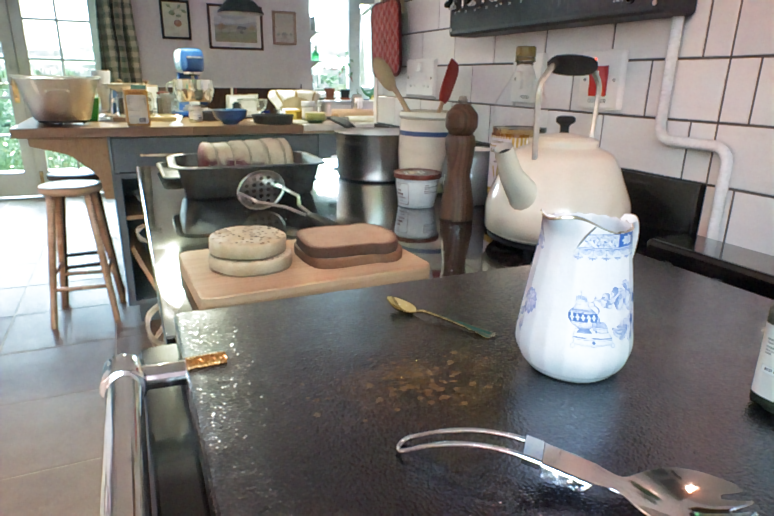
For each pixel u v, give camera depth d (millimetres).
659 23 769
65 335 2581
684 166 757
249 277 603
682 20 726
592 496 275
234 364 394
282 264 622
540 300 370
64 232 2866
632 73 818
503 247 800
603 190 717
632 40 812
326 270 630
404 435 319
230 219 929
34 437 1858
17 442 1832
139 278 2929
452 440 315
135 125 2434
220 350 414
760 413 347
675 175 771
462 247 797
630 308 367
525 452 276
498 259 746
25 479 1667
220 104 5661
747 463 301
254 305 496
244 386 366
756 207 676
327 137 2779
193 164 1198
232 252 598
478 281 565
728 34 684
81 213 4824
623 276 356
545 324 368
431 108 1363
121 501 256
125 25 5168
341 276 612
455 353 415
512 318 479
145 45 5288
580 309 355
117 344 2503
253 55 5693
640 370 396
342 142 1284
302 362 398
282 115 2824
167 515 306
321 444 310
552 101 976
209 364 392
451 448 308
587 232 345
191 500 317
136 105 2414
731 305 516
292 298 513
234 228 655
